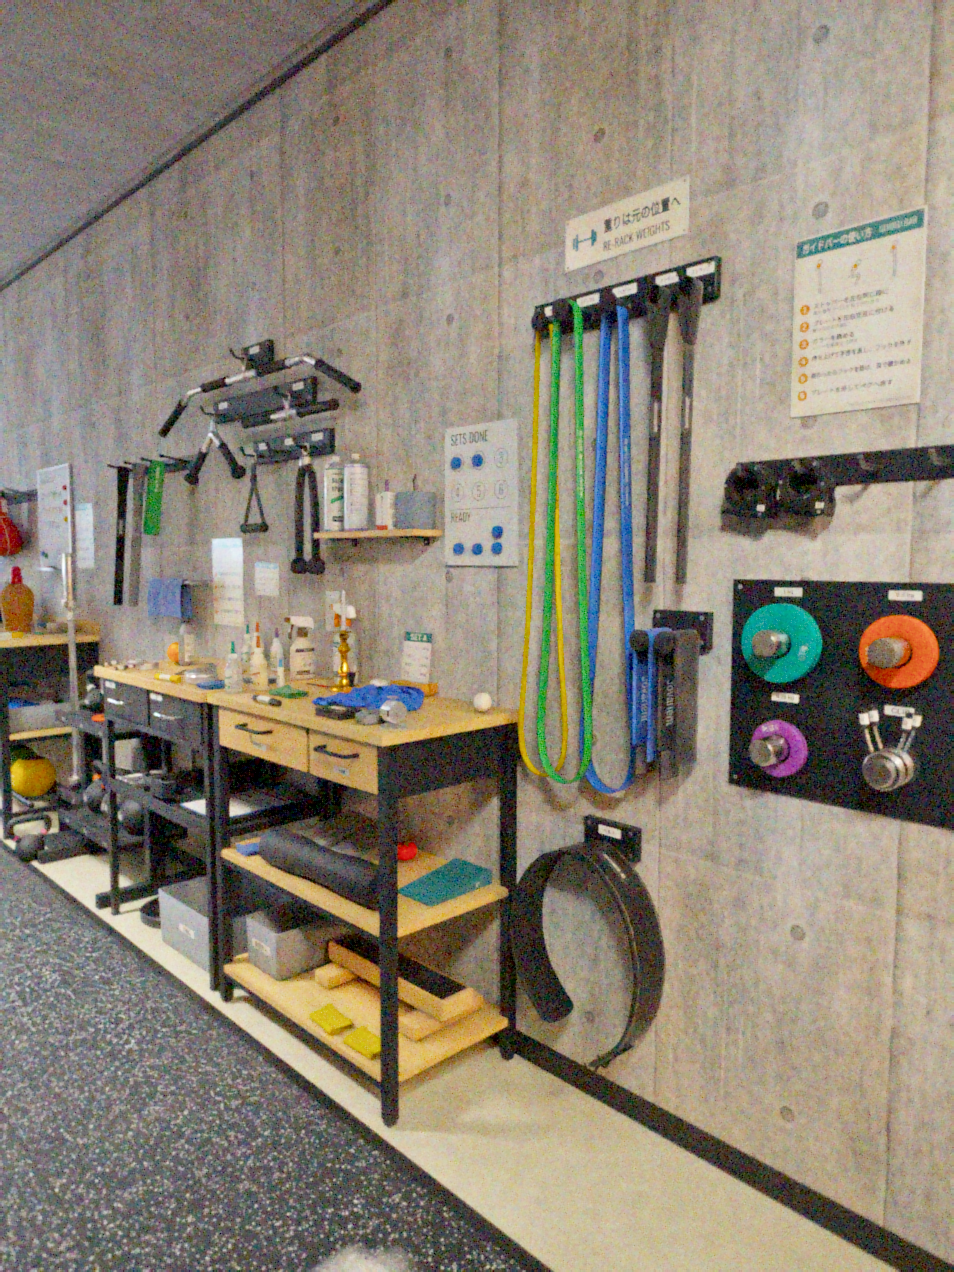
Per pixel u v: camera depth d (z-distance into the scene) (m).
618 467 1.822
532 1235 1.563
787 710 1.573
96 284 3.767
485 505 2.098
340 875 1.972
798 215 1.515
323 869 2.024
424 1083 2.015
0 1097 1.961
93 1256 1.515
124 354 3.595
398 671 2.395
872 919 1.489
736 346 1.613
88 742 3.538
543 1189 1.677
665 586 1.754
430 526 2.214
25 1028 2.249
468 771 1.959
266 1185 1.687
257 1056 2.124
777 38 1.525
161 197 3.274
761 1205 1.636
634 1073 1.879
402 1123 1.872
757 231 1.571
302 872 2.091
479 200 2.072
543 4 1.899
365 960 2.208
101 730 3.094
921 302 1.376
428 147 2.191
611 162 1.792
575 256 1.869
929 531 1.390
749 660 1.583
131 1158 1.762
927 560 1.394
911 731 1.401
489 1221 1.595
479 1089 1.992
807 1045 1.588
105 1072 2.057
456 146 2.118
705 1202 1.643
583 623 1.794
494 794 2.146
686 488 1.640
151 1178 1.706
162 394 3.360
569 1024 2.008
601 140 1.808
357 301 2.437
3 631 4.149
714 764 1.695
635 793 1.836
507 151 1.999
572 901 1.981
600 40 1.796
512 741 2.041
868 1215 1.523
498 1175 1.715
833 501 1.470
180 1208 1.627
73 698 3.763
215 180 2.974
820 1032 1.568
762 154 1.557
